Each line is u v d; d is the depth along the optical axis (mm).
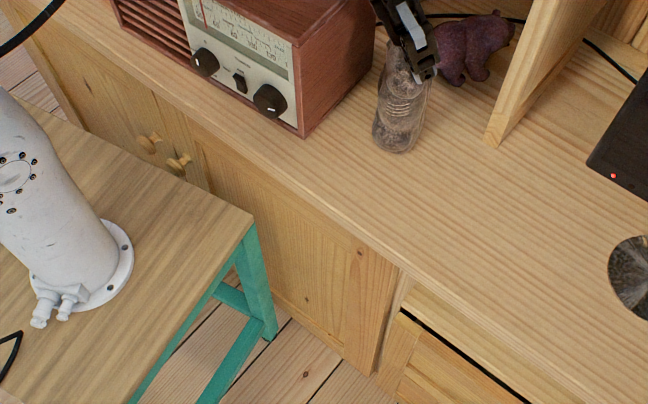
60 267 664
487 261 634
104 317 733
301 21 574
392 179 683
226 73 702
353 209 663
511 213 663
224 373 1055
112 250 735
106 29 791
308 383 1181
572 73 764
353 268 760
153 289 751
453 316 784
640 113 535
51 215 594
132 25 773
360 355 1033
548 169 692
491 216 661
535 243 646
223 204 812
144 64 762
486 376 768
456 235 649
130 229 792
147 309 738
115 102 961
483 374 769
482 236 649
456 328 776
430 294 799
